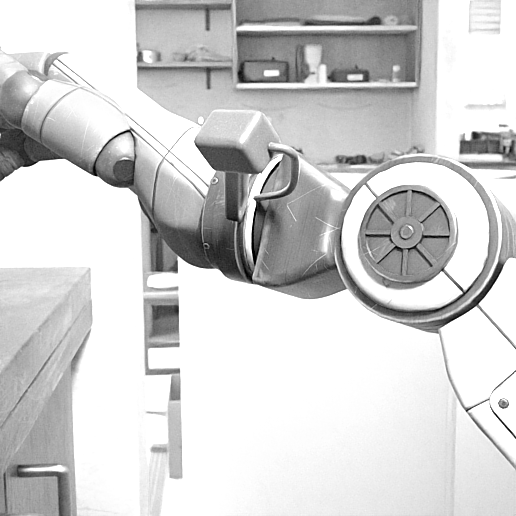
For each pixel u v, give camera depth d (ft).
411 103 16.788
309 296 1.484
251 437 5.083
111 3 3.159
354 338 4.554
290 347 4.825
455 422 4.250
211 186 1.421
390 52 16.691
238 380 5.093
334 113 16.845
